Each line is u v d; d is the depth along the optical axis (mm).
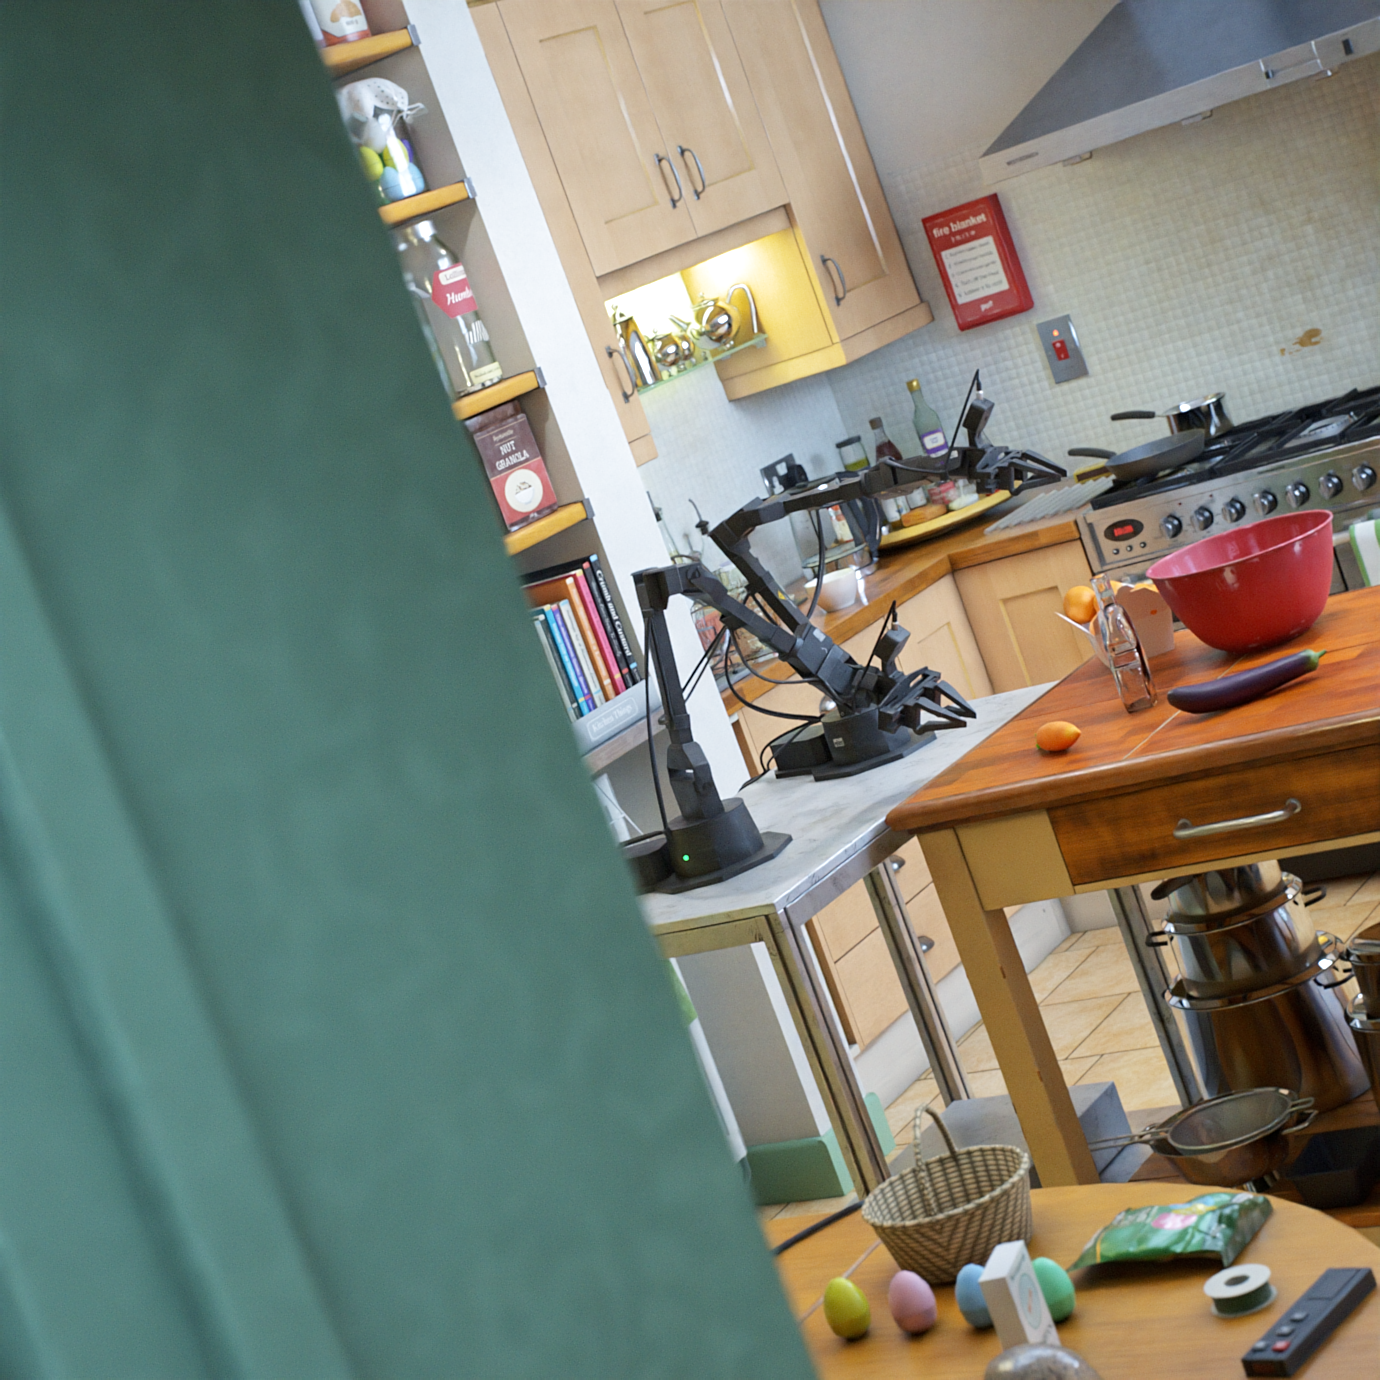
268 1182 776
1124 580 6271
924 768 4539
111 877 753
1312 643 4357
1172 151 6555
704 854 4322
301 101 890
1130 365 6768
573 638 5280
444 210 5316
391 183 5174
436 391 914
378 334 897
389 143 5188
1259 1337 2565
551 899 909
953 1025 6205
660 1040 938
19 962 740
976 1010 6288
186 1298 762
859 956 5907
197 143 850
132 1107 749
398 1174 832
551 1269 876
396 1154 833
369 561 873
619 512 5430
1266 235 6506
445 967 865
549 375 5343
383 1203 825
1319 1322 2513
